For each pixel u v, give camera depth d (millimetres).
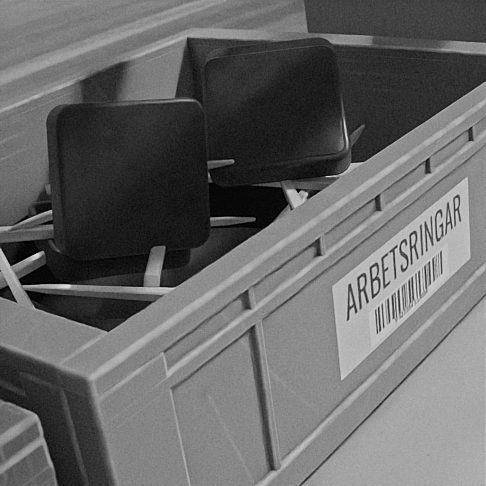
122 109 484
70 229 480
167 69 707
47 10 2471
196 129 501
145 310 327
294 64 547
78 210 481
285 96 538
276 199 621
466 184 490
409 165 431
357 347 426
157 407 319
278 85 542
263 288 362
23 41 2129
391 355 453
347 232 403
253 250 359
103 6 2401
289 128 529
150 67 692
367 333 431
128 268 525
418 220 453
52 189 495
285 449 393
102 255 489
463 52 583
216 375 347
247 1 2202
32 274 571
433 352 500
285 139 526
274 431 379
